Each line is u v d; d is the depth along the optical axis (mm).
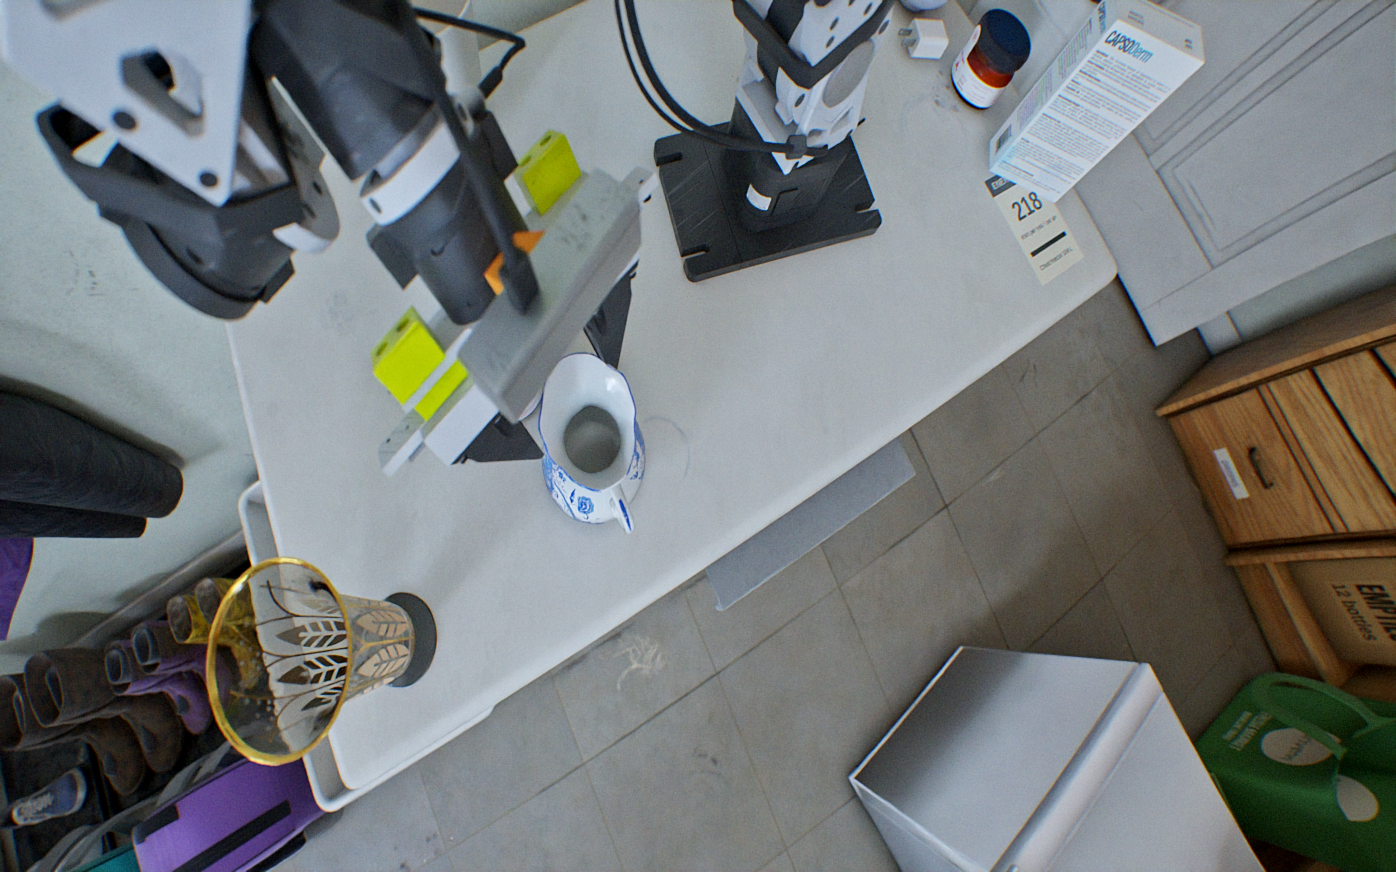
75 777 1083
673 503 395
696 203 429
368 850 1112
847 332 421
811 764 1155
